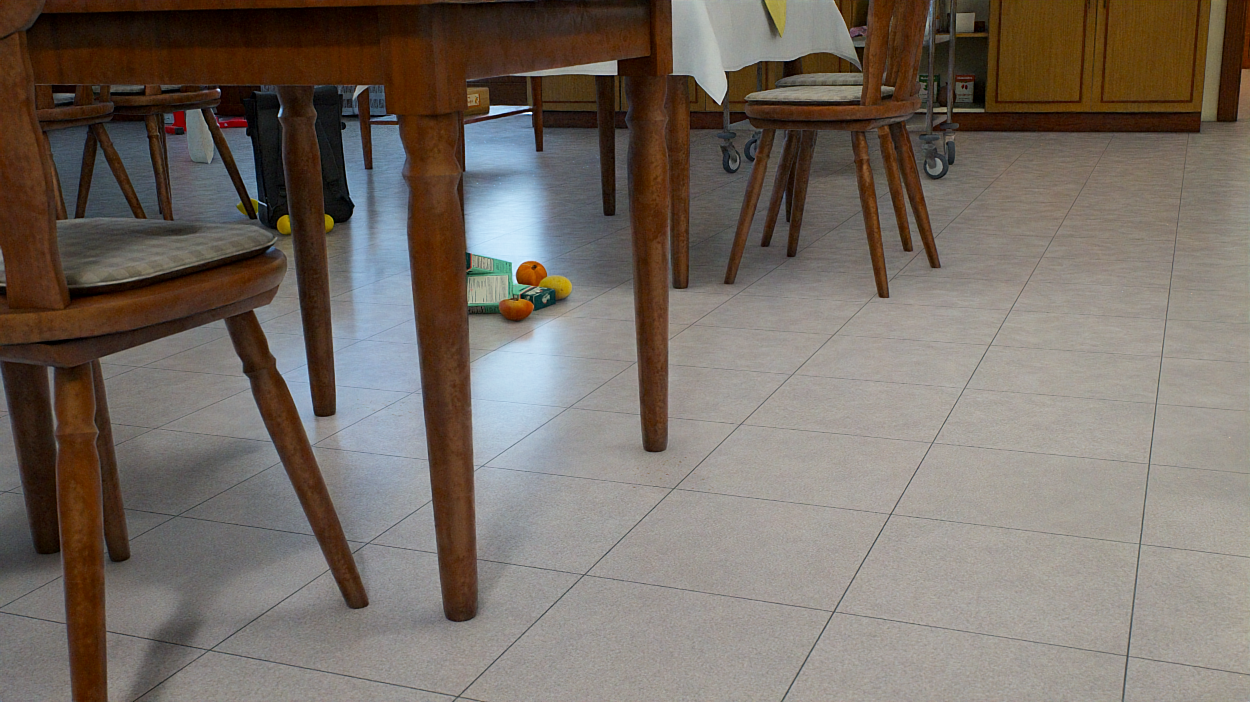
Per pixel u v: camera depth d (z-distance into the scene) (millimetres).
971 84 7159
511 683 1470
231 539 1893
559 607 1650
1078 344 2780
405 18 1428
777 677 1466
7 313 1255
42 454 1826
